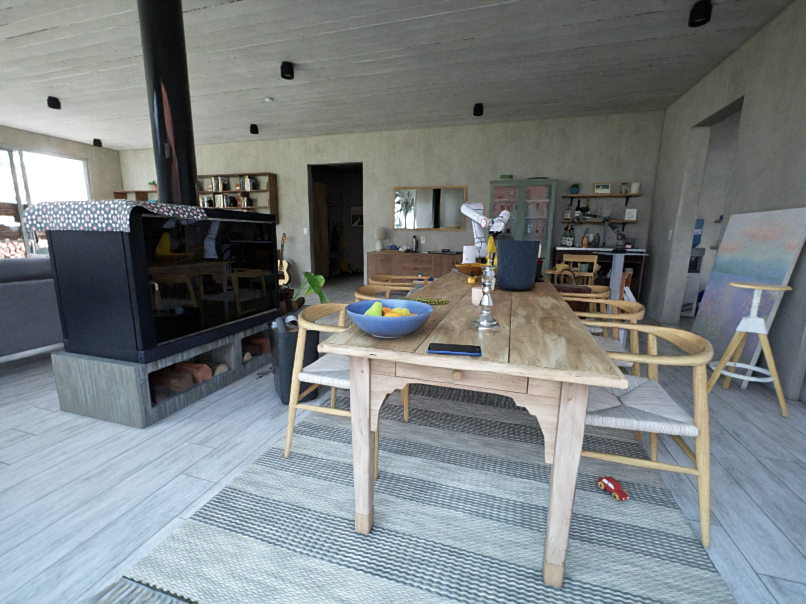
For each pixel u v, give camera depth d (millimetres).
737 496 1555
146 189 8050
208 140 7090
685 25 3058
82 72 4129
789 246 2502
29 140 6619
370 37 3312
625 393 1582
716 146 4943
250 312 2784
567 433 1028
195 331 2306
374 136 6320
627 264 5492
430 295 2022
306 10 2926
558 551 1105
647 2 2765
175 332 2167
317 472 1662
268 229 2920
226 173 7355
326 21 3072
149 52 2207
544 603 1083
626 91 4449
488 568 1195
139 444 1874
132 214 1870
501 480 1625
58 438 1919
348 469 1688
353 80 4240
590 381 893
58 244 2028
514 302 1842
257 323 2854
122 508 1440
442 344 1083
